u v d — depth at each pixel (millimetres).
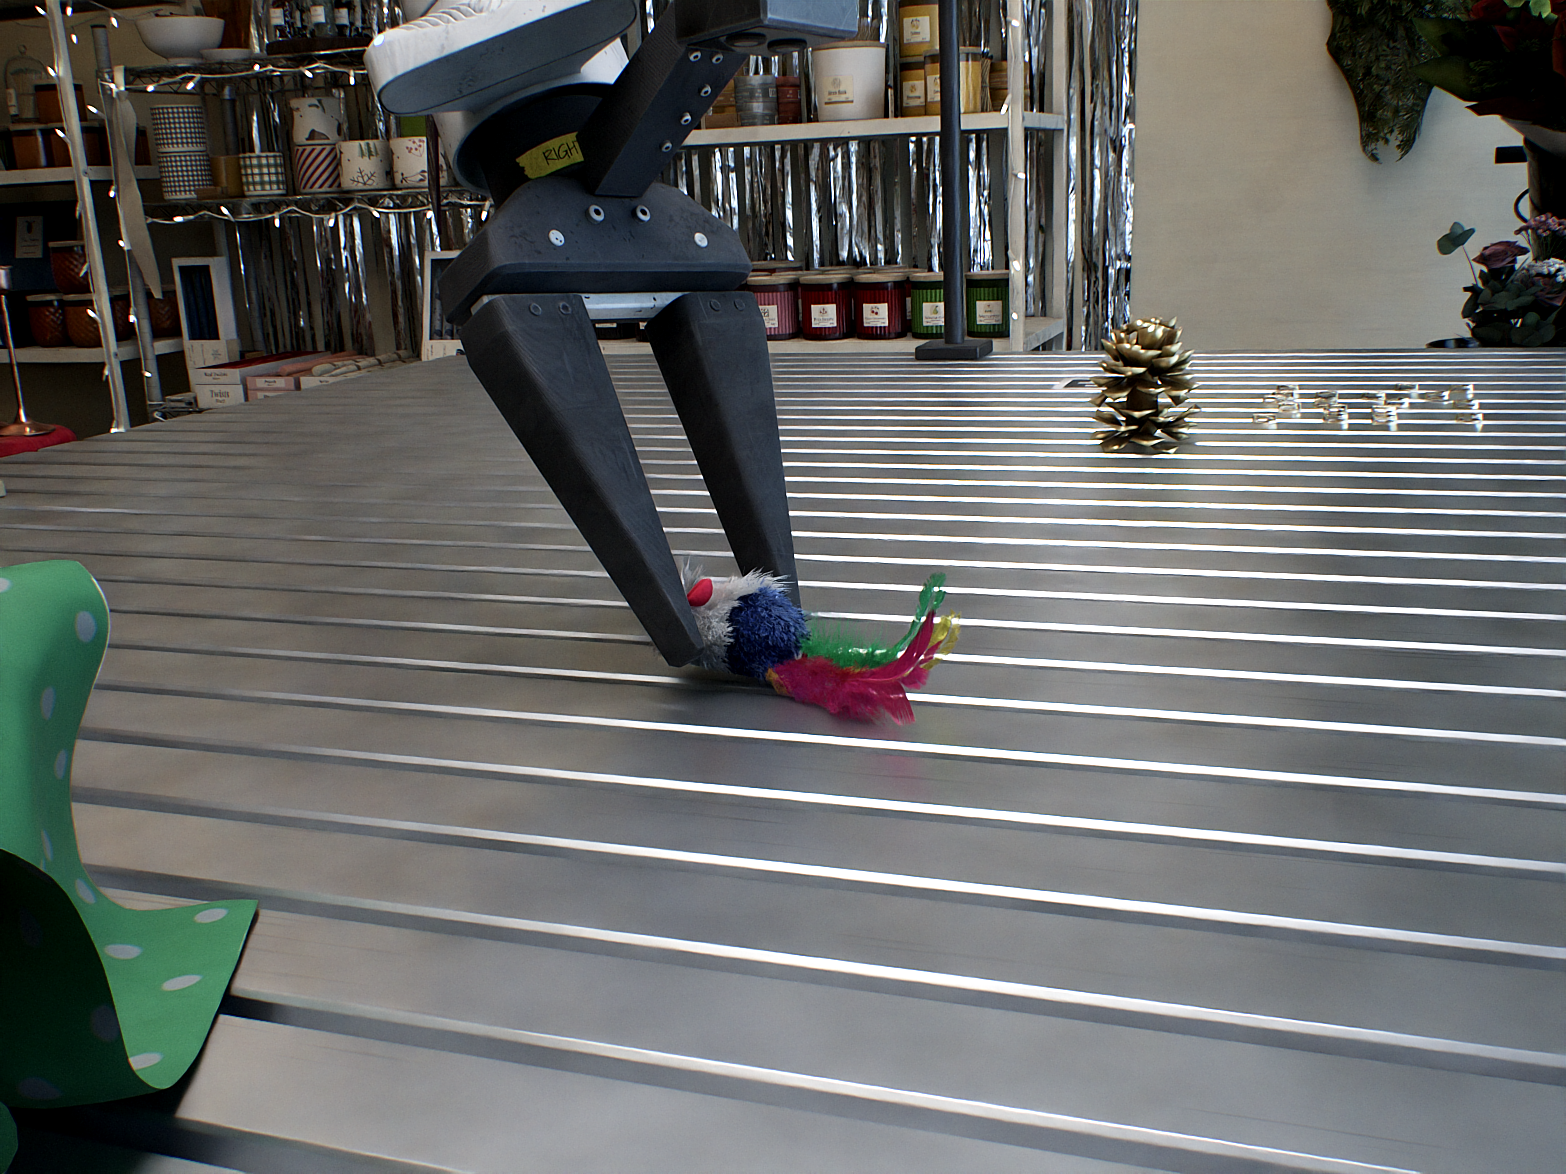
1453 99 2387
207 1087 305
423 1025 327
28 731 330
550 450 517
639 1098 295
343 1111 295
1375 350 1335
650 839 411
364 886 391
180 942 362
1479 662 520
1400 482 805
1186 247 2579
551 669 561
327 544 780
